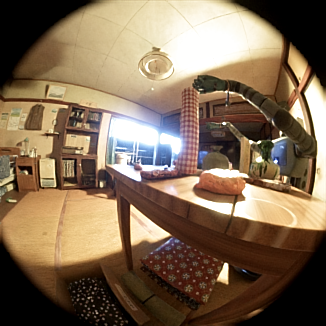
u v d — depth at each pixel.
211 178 0.121
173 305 0.145
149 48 0.768
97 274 0.216
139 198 0.215
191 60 0.943
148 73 1.002
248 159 0.385
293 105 0.392
